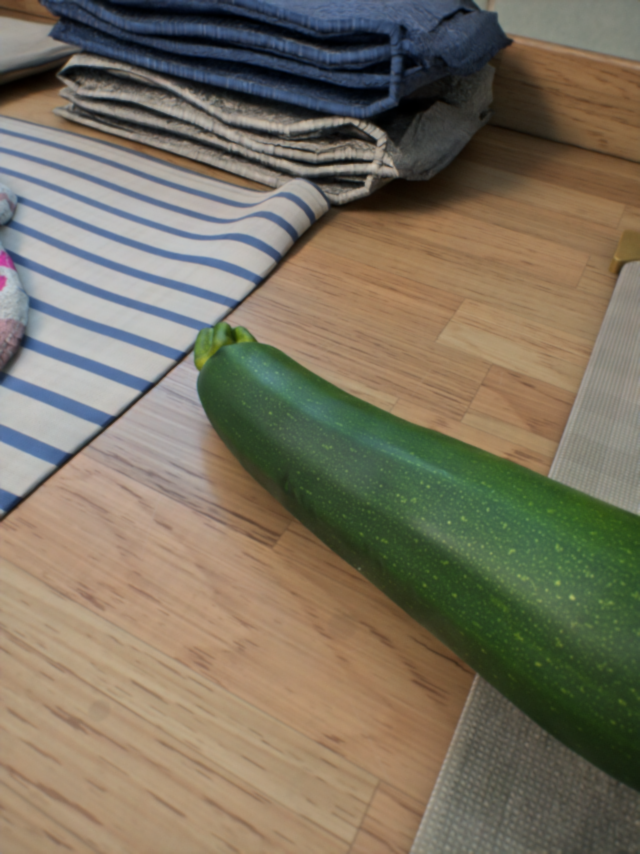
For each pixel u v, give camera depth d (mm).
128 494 198
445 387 249
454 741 147
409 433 165
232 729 150
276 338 263
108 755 144
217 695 156
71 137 390
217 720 151
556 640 121
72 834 132
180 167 375
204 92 362
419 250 328
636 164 450
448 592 139
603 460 217
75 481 200
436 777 146
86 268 285
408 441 161
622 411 237
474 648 136
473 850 130
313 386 185
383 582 156
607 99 436
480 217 363
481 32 359
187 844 132
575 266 331
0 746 143
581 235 358
